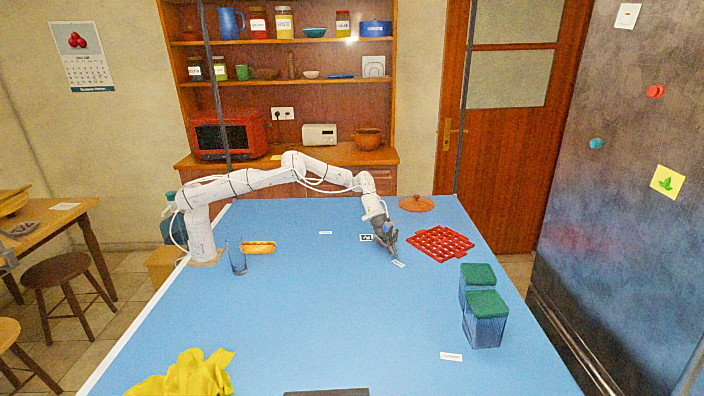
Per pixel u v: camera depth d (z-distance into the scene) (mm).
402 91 2422
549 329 1241
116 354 1028
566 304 1137
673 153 743
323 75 2357
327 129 2391
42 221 1812
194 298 1243
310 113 2463
